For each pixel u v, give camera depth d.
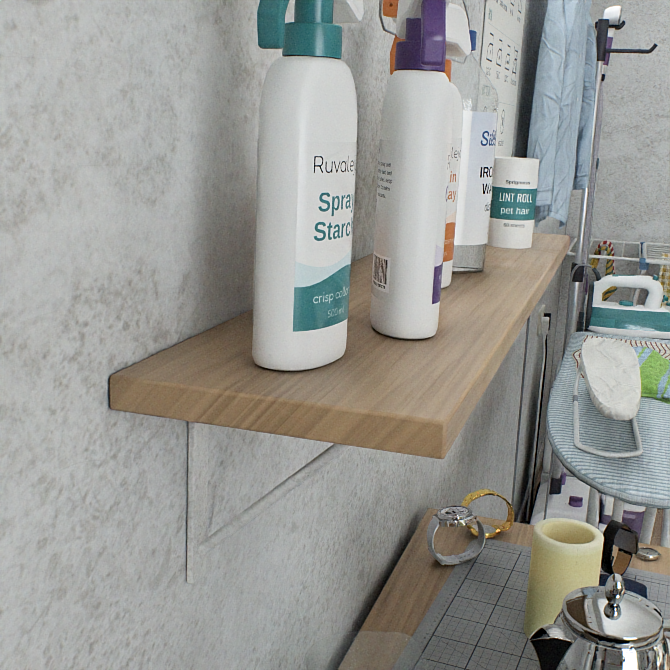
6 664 0.450
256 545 0.765
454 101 0.769
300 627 0.909
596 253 3.580
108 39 0.474
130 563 0.559
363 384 0.510
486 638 1.072
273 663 0.842
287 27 0.508
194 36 0.563
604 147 3.905
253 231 0.685
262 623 0.801
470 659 1.029
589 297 2.472
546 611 1.048
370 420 0.466
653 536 3.329
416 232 0.598
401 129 0.588
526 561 1.265
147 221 0.533
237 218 0.654
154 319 0.554
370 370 0.539
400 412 0.465
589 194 2.875
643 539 1.883
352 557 1.076
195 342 0.584
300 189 0.502
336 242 0.528
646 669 0.729
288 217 0.505
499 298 0.776
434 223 0.600
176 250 0.571
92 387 0.496
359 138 0.916
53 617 0.485
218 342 0.586
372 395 0.491
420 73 0.588
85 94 0.460
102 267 0.492
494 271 0.913
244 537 0.737
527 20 2.032
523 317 0.756
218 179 0.617
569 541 1.088
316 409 0.473
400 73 0.596
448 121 0.592
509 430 2.652
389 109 0.598
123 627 0.560
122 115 0.495
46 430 0.460
